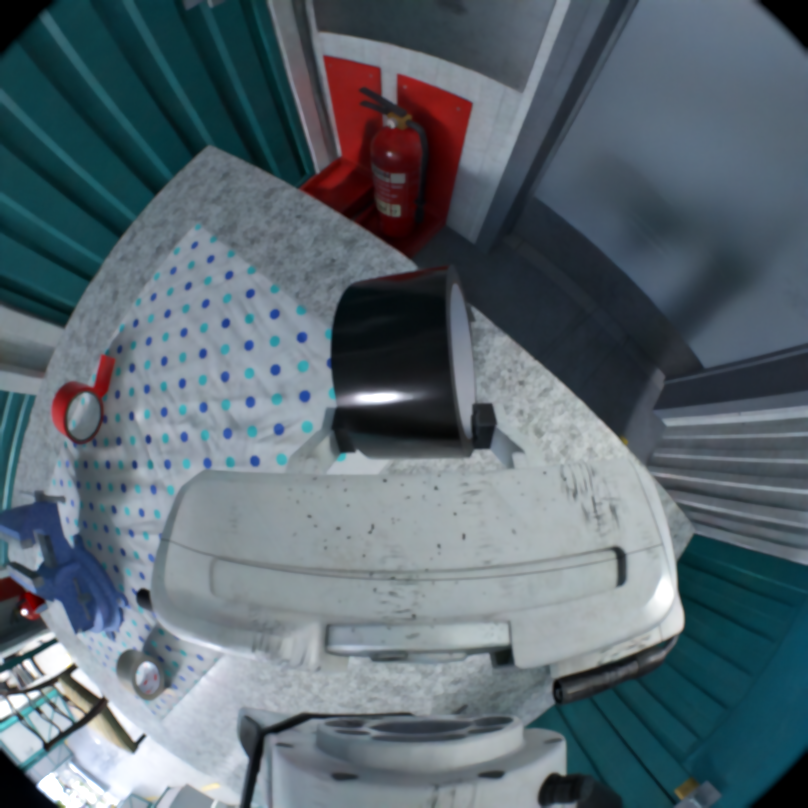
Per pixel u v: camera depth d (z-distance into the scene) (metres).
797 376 0.425
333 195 1.160
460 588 0.090
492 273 1.181
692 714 0.245
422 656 0.074
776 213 0.290
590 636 0.070
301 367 0.396
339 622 0.081
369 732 0.057
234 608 0.080
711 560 0.546
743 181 0.321
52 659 0.865
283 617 0.080
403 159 0.724
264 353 0.397
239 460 0.385
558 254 1.117
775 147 0.168
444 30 0.388
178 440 0.384
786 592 0.244
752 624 0.287
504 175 0.764
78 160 0.321
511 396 0.399
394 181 0.813
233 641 0.066
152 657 0.332
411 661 0.074
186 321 0.399
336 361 0.131
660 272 0.792
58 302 0.534
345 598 0.089
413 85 0.610
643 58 0.263
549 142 0.618
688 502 0.776
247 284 0.405
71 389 0.312
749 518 0.496
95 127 0.297
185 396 0.390
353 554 0.098
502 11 0.277
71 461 0.374
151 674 0.321
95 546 0.362
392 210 0.963
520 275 1.184
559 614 0.077
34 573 0.202
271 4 0.321
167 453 0.382
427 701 0.357
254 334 0.399
